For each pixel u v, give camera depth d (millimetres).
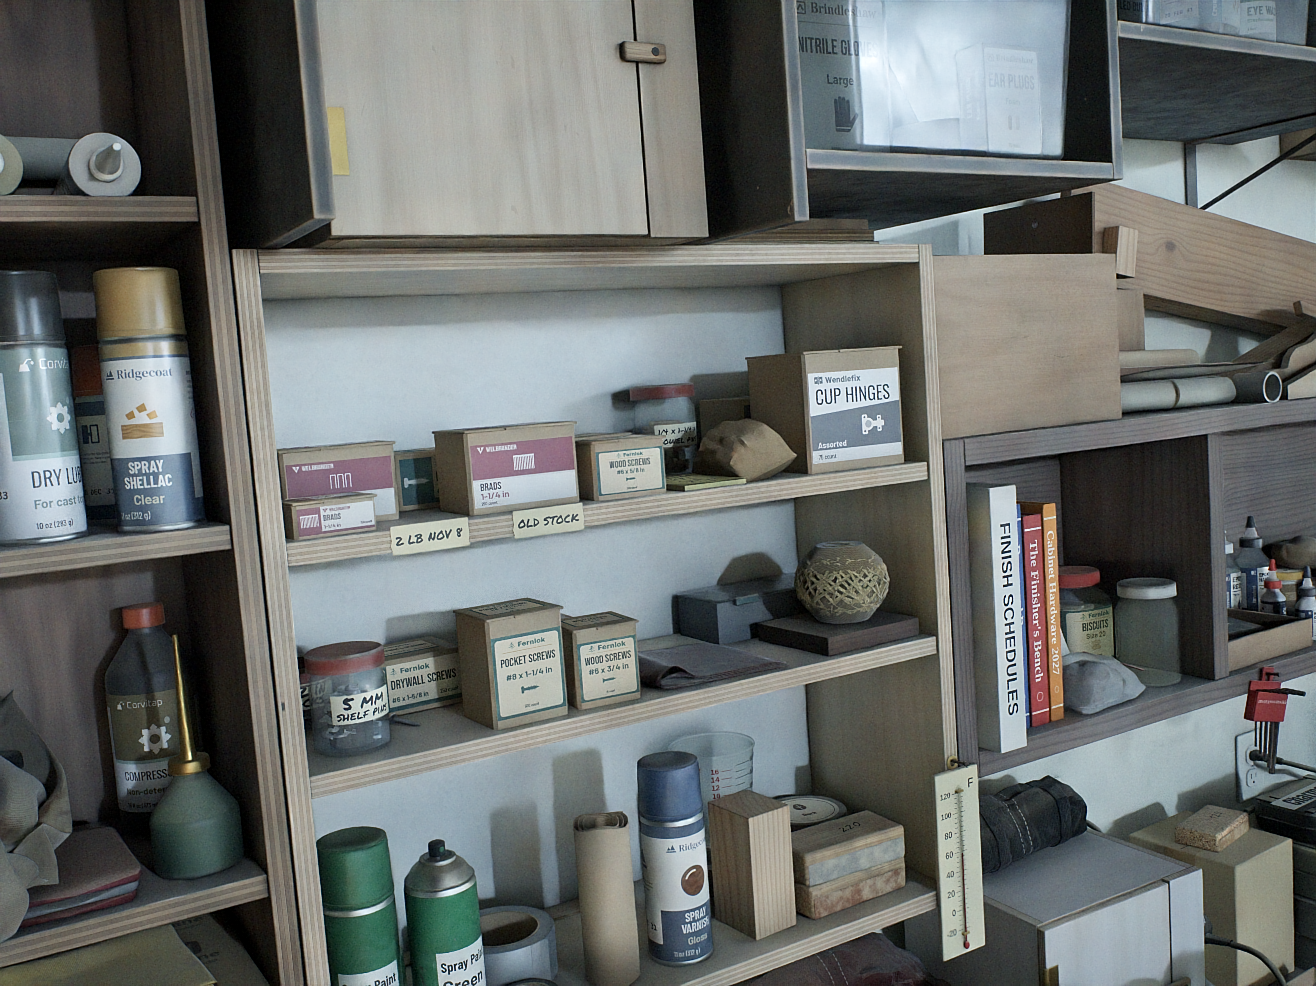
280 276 980
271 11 853
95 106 1103
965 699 1352
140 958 1021
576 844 1175
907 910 1322
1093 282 1461
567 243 1062
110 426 935
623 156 1042
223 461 944
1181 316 1902
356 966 1046
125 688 1065
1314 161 2067
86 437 1016
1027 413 1413
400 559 1268
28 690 1095
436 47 954
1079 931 1411
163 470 935
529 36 994
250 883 967
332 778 997
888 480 1287
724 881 1291
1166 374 1562
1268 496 2028
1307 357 1725
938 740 1346
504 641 1085
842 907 1311
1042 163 1166
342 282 1068
